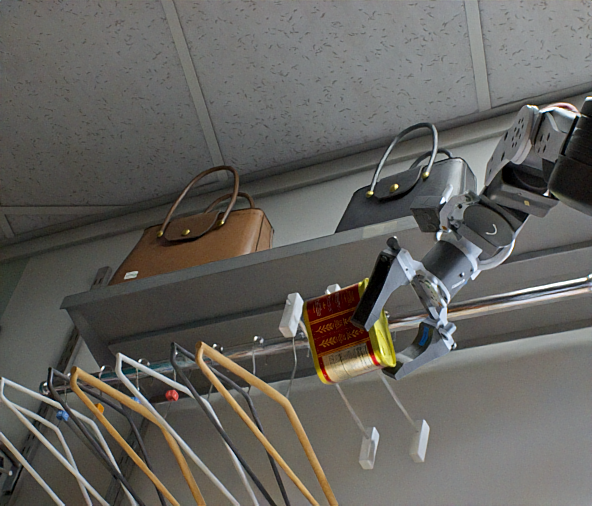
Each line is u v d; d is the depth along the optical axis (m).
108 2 2.615
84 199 3.040
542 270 2.015
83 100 2.812
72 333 2.792
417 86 2.591
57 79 2.786
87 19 2.656
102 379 2.171
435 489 2.024
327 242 2.075
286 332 1.791
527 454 1.984
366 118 2.677
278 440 2.271
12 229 3.172
